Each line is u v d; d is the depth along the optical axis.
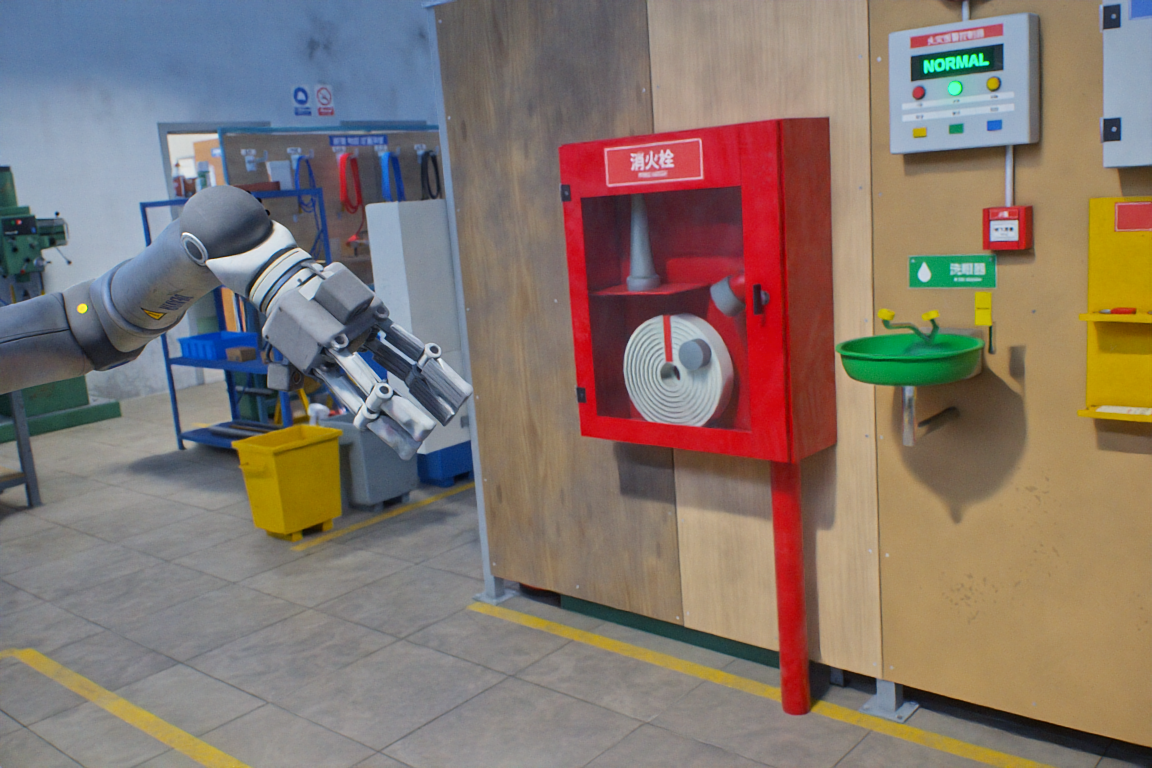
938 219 2.421
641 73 2.869
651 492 3.144
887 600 2.704
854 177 2.532
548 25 3.046
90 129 8.171
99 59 8.179
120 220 8.401
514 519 3.568
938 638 2.633
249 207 0.889
